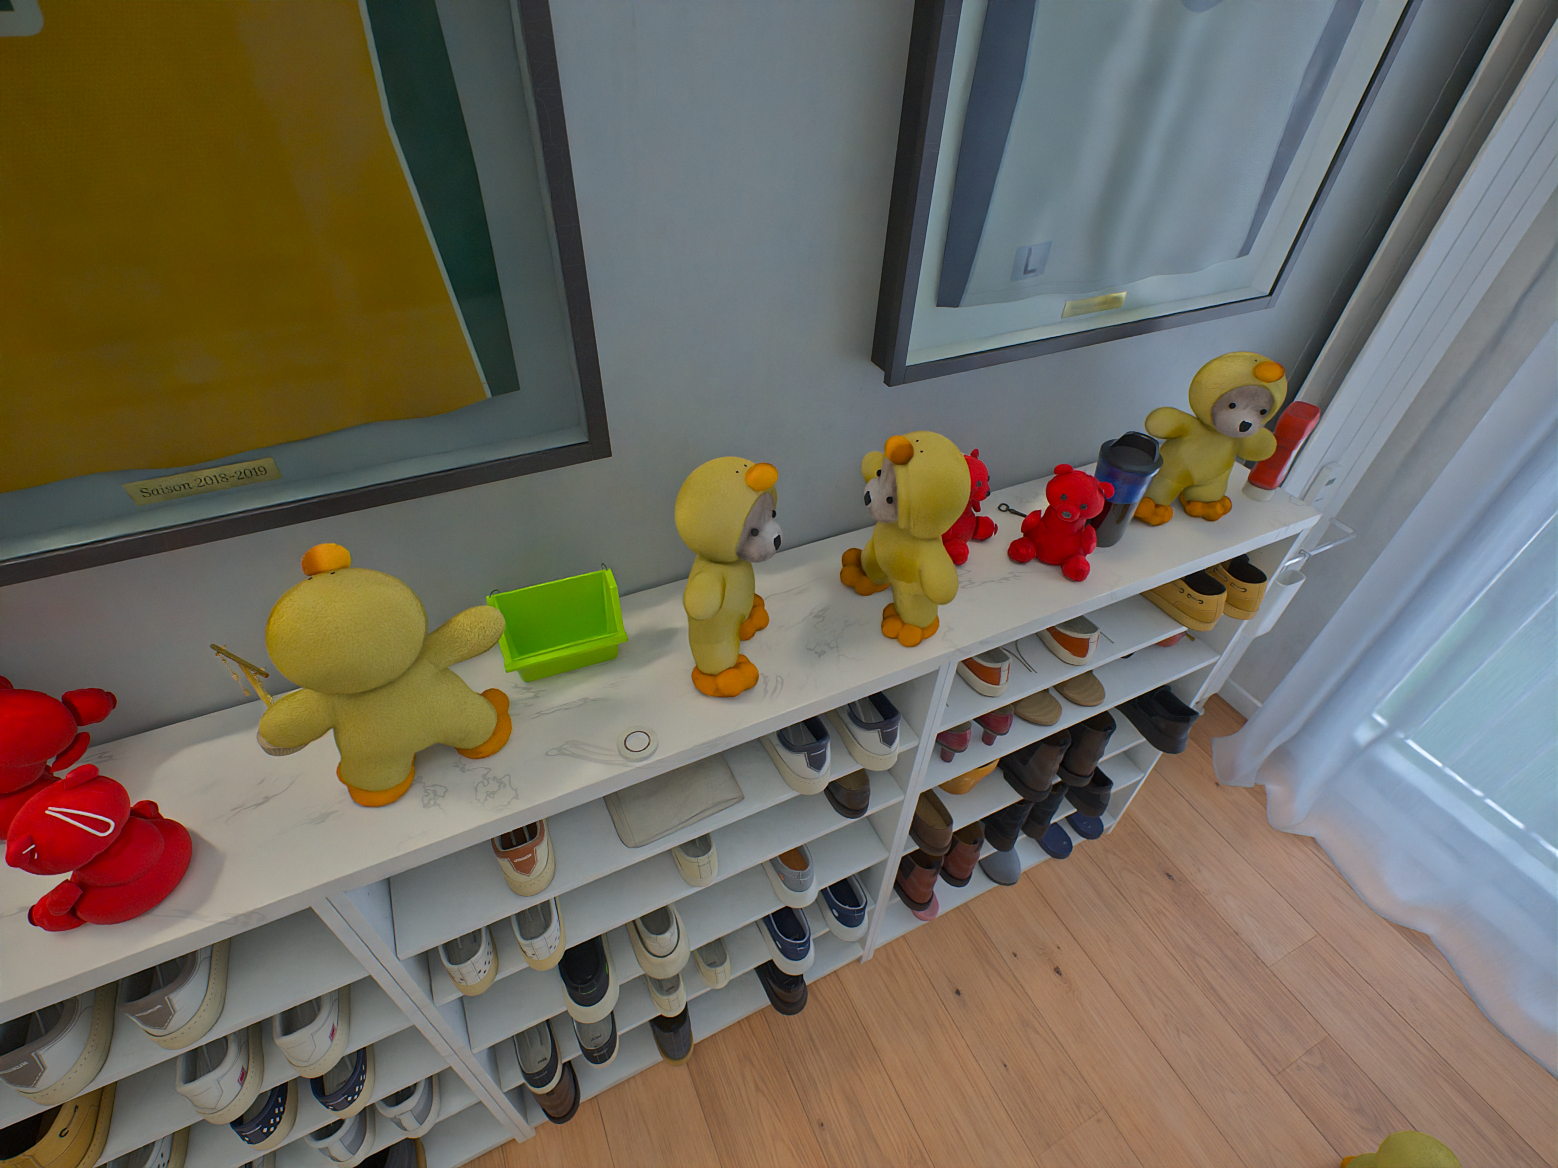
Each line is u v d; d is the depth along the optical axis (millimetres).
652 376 863
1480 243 1276
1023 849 1869
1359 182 1217
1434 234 1201
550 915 1035
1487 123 1181
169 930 685
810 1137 1464
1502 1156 1483
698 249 794
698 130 722
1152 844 1969
